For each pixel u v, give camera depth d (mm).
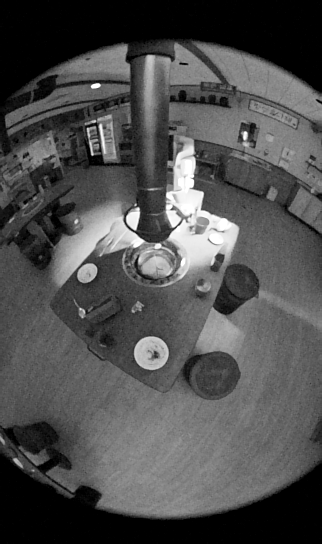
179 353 598
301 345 1184
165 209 552
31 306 1365
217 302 1346
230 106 1407
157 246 888
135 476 455
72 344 1209
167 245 906
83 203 2472
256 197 2825
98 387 1023
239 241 1959
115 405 948
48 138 3652
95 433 746
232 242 942
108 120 2307
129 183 2853
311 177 1762
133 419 887
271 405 879
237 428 799
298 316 1378
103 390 1014
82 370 1089
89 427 774
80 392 968
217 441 740
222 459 587
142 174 396
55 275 1607
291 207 2452
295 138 1283
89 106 2114
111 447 676
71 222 1787
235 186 3006
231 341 1281
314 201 1906
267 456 462
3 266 1679
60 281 1565
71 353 1161
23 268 1658
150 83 124
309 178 1823
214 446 707
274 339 1261
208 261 851
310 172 1680
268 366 1118
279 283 1621
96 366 1127
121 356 581
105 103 2037
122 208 2299
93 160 3765
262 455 498
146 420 891
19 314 1287
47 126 1746
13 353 1009
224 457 600
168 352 600
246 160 2254
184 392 1045
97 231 2003
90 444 651
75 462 423
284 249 1956
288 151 1638
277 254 1883
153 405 975
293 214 2575
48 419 701
